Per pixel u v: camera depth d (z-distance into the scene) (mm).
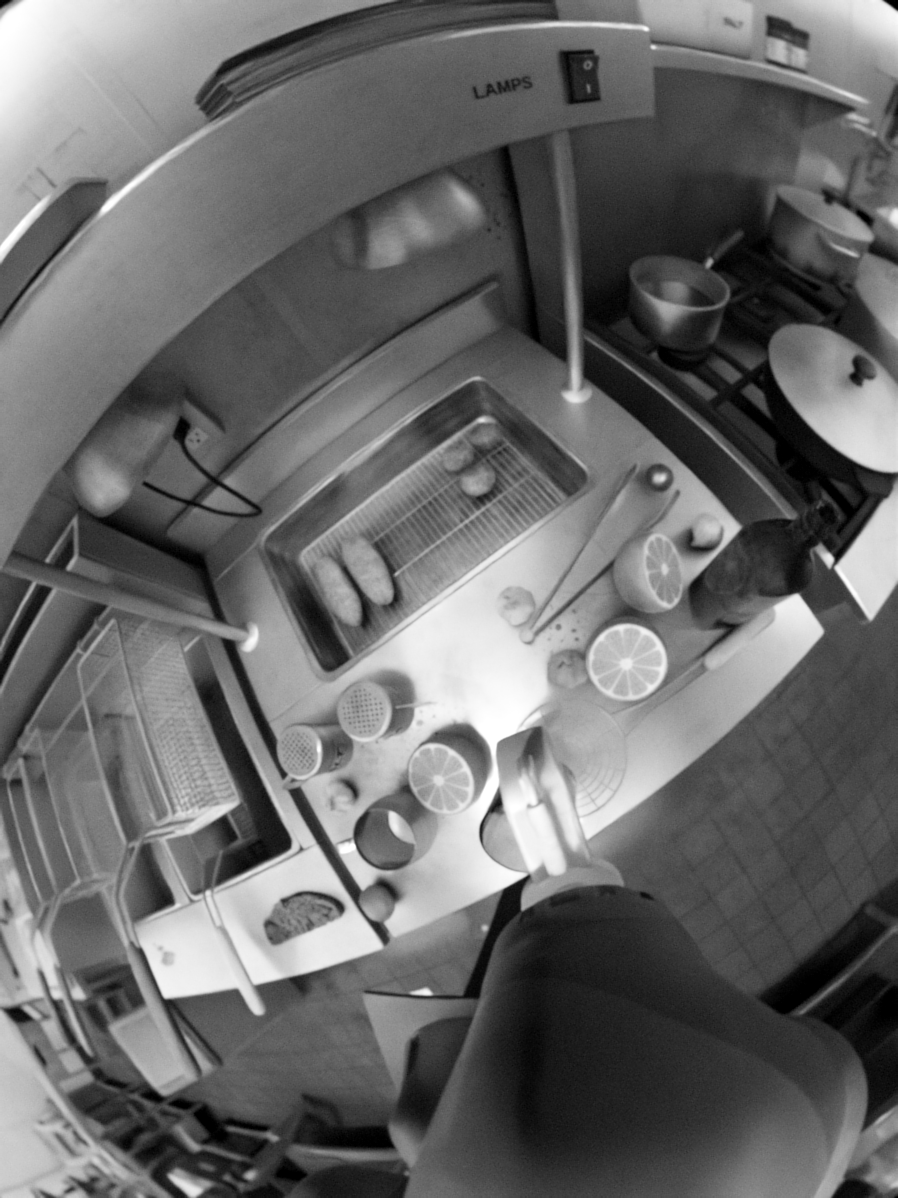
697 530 480
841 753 999
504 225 511
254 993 440
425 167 157
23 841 534
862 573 406
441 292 588
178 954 549
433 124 130
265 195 133
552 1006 86
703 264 480
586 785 475
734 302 551
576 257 361
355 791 550
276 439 642
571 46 85
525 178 400
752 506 540
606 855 1175
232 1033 847
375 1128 933
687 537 514
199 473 621
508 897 1020
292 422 633
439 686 557
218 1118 1033
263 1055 1186
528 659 535
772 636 450
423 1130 220
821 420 351
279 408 620
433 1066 337
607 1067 54
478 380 674
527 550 571
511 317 710
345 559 710
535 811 174
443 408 698
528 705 520
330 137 118
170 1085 517
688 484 530
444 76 100
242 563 707
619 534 542
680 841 1116
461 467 700
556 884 198
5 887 776
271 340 508
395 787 538
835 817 943
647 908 132
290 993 1213
